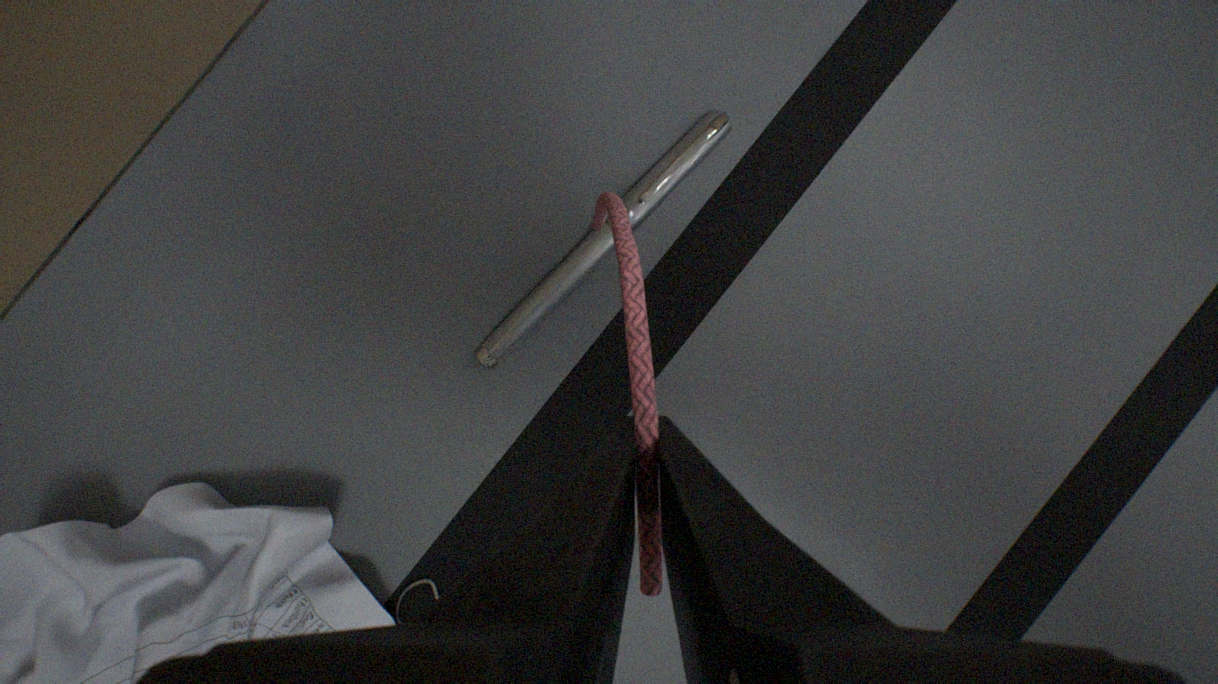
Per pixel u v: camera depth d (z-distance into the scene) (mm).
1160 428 299
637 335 118
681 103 282
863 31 286
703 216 283
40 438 267
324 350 274
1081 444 297
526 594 74
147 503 265
